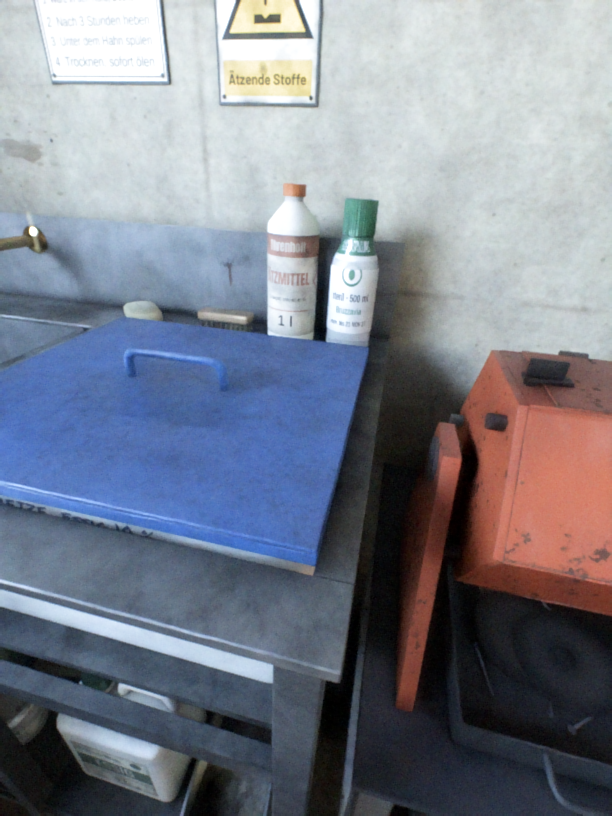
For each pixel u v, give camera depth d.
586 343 0.669
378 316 0.698
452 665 0.463
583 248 0.604
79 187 0.737
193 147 0.660
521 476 0.330
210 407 0.420
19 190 0.767
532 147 0.560
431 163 0.596
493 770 0.409
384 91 0.567
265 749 0.371
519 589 0.413
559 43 0.504
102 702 0.398
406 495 0.765
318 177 0.639
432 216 0.629
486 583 0.424
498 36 0.513
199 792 0.706
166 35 0.594
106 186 0.725
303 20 0.547
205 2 0.564
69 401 0.418
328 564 0.285
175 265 0.739
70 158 0.715
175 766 0.659
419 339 0.731
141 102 0.645
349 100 0.581
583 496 0.321
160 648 0.420
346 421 0.408
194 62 0.602
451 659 0.471
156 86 0.629
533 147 0.560
